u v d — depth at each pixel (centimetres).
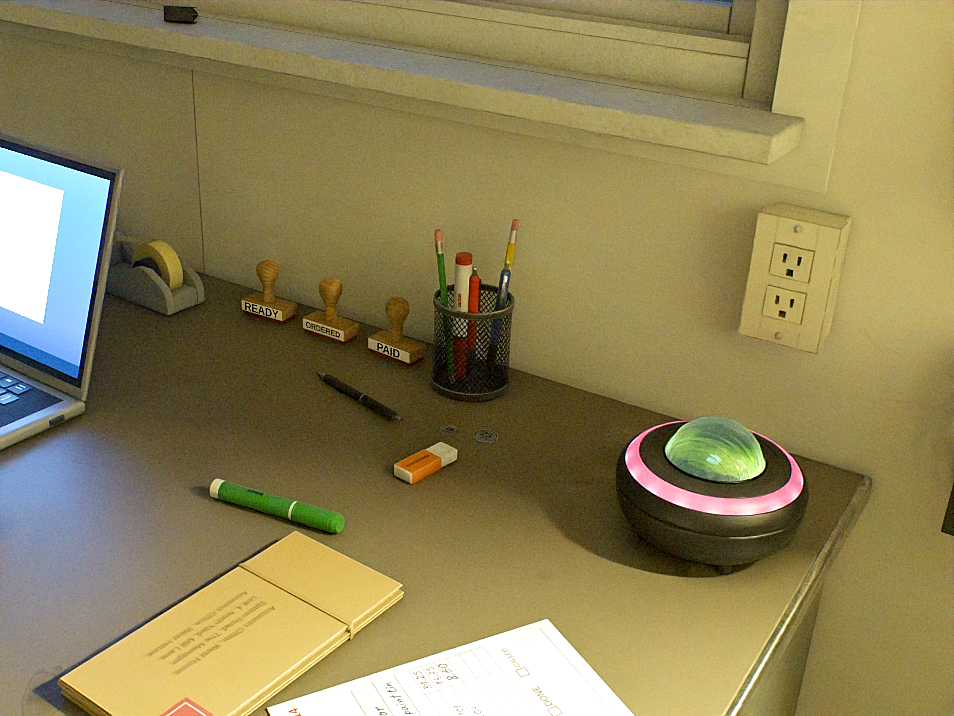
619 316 113.4
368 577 85.0
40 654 77.7
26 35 144.5
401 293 127.4
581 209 111.4
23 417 103.9
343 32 122.7
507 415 111.8
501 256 118.5
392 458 103.4
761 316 100.3
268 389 114.5
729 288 106.1
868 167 95.5
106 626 80.6
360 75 108.8
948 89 90.1
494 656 79.4
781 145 91.9
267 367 119.0
